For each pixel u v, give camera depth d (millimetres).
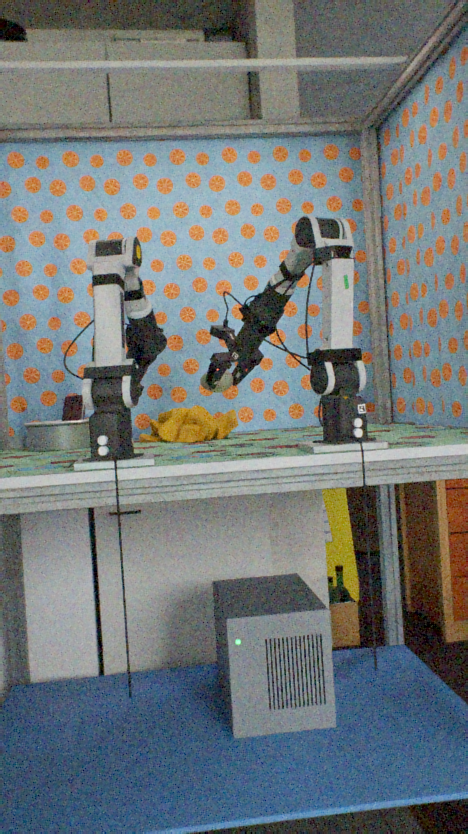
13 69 1881
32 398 2296
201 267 2353
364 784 1566
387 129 2280
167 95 2704
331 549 3469
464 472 1457
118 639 2427
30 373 2294
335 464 1428
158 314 2340
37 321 2302
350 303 1477
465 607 3080
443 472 1452
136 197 2325
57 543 2388
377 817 1872
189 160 2343
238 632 1802
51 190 2297
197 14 2918
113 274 1450
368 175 2357
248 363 1801
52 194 2297
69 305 2302
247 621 1804
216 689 2108
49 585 2387
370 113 2289
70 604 2396
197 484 1409
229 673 1804
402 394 2294
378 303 2377
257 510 2479
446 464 1454
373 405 2419
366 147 2354
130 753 1766
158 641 2444
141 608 2435
